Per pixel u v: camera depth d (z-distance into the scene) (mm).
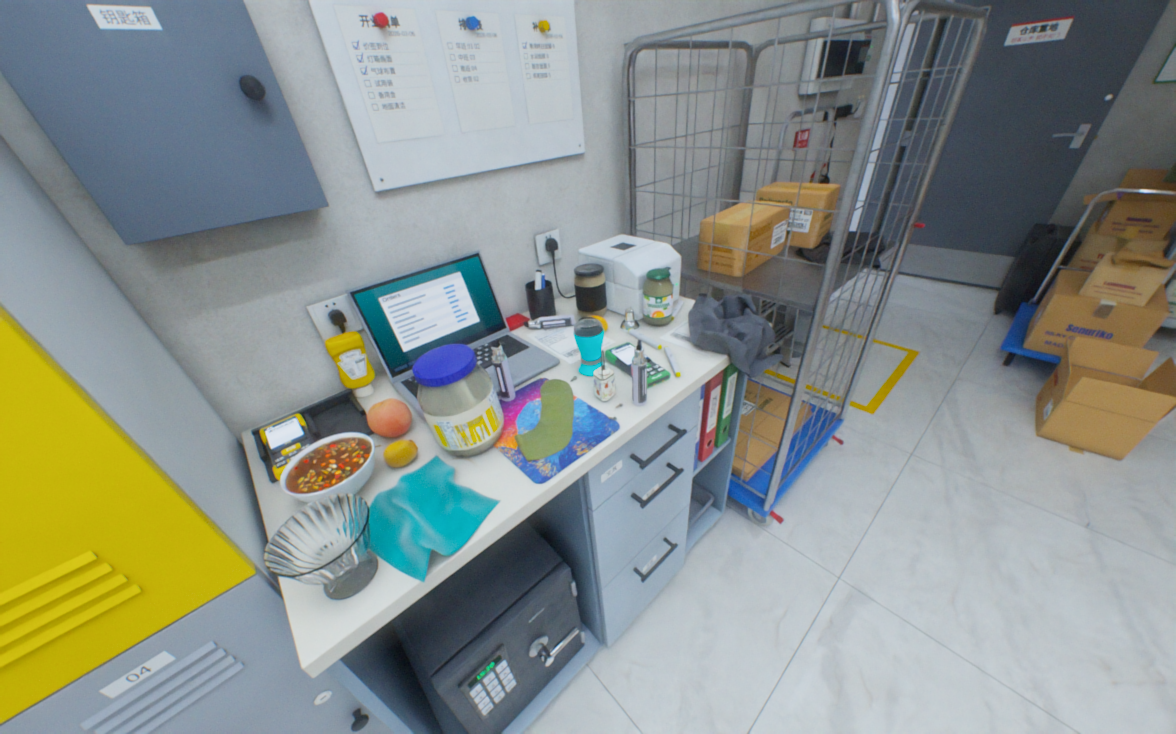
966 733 1037
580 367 936
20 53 476
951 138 2829
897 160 3143
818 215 1302
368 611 521
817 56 1720
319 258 836
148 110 555
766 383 2314
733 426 1296
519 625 899
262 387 853
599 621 1122
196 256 712
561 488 691
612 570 1006
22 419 355
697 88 1314
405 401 901
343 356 863
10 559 382
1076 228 2244
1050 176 2597
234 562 519
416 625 877
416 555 562
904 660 1175
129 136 552
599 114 1163
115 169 554
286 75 704
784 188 1378
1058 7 2303
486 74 907
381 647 898
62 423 372
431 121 868
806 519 1578
